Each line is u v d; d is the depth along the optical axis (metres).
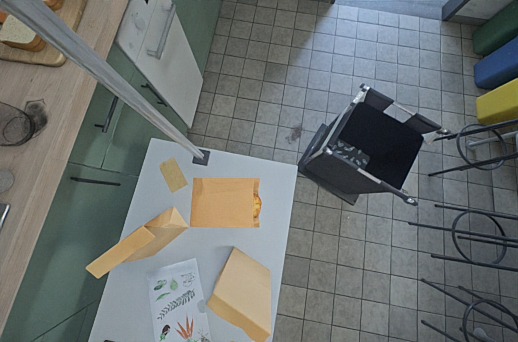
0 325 0.396
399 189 0.877
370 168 1.253
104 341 0.525
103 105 0.587
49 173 0.438
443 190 1.343
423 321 1.166
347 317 1.182
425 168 1.371
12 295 0.407
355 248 1.261
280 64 1.531
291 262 1.242
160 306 0.548
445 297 1.210
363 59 1.545
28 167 0.430
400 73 1.523
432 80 1.512
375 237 1.276
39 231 0.438
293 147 1.394
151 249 0.515
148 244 0.474
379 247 1.264
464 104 1.475
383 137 1.096
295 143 1.401
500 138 1.141
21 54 0.469
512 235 1.285
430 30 1.606
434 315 1.188
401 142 1.046
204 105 1.454
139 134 0.781
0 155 0.435
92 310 0.692
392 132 1.021
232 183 0.598
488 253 1.262
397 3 1.657
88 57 0.190
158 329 0.537
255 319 0.362
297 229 1.282
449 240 1.277
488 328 1.177
